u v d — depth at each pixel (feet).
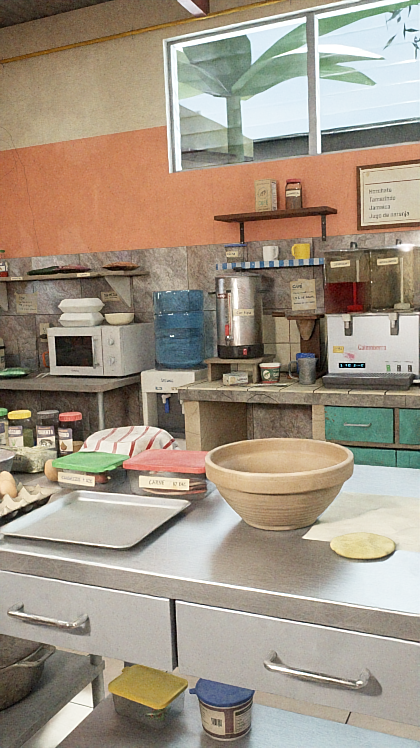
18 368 12.422
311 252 11.443
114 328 11.658
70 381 11.674
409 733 6.785
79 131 13.037
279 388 9.932
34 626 4.043
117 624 3.787
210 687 5.829
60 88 13.100
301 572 3.562
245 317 10.656
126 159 12.687
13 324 14.247
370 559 3.693
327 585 3.396
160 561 3.781
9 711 6.091
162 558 3.822
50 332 12.228
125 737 5.774
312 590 3.348
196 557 3.817
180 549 3.943
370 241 11.019
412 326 9.611
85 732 5.861
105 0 12.422
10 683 6.014
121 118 12.630
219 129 21.438
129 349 11.916
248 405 12.248
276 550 3.871
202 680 5.938
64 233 13.452
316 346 11.112
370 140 16.541
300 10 11.065
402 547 3.838
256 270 11.884
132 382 11.924
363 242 11.067
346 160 11.027
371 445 9.453
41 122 13.370
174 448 5.881
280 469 4.724
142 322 12.955
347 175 11.048
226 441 11.456
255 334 10.758
